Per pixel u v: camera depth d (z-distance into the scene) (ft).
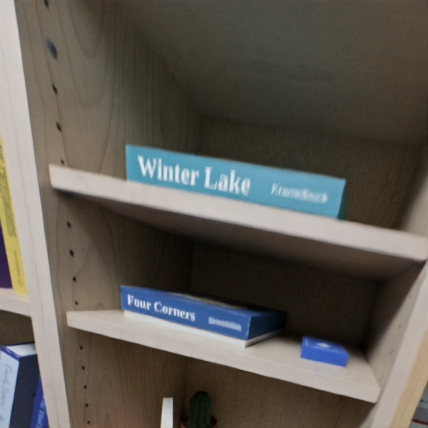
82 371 1.211
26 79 0.783
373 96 1.152
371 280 1.679
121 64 1.041
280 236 0.909
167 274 1.623
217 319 1.089
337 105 1.252
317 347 1.145
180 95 1.372
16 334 2.326
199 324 1.114
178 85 1.343
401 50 0.925
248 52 1.069
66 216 0.982
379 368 1.075
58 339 1.068
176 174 0.964
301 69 1.095
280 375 0.997
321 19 0.881
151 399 1.781
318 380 0.978
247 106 1.400
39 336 1.078
